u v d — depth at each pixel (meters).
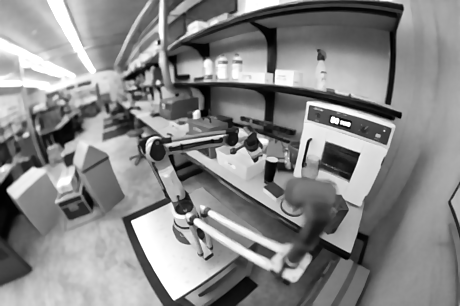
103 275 0.765
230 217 0.763
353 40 0.719
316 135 0.669
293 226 0.565
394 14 0.253
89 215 1.324
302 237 0.171
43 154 2.095
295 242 0.181
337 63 0.889
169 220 0.728
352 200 0.595
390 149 0.763
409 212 0.483
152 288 0.792
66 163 1.486
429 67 0.346
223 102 1.989
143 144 0.466
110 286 0.700
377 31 0.549
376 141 0.460
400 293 0.179
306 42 0.994
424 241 0.233
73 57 3.045
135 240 1.176
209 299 0.686
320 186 0.178
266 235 1.309
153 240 0.607
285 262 0.211
